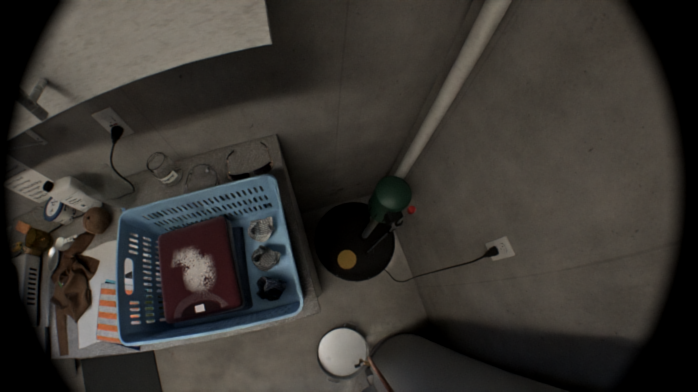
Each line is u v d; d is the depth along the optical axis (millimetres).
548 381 498
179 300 454
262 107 668
